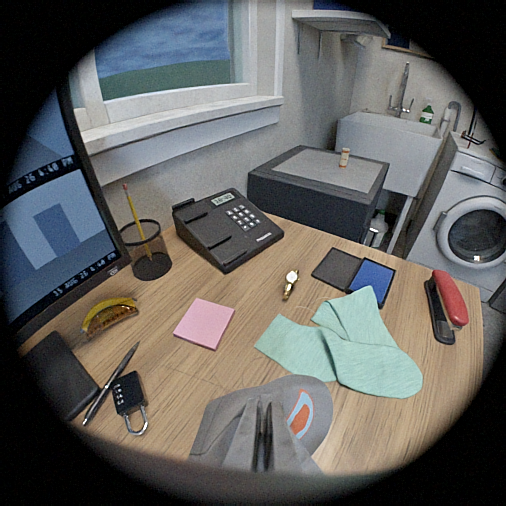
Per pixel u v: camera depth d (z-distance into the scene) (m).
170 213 0.593
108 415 0.265
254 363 0.329
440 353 0.329
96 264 0.292
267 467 0.089
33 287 0.228
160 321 0.382
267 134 0.843
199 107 0.558
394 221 1.928
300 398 0.159
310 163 0.854
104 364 0.319
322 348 0.343
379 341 0.345
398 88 1.392
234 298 0.420
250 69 0.728
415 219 1.648
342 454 0.238
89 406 0.270
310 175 0.762
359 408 0.278
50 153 0.201
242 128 0.692
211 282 0.451
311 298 0.421
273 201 0.799
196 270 0.476
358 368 0.314
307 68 0.906
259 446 0.116
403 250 1.680
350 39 1.035
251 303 0.412
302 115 1.027
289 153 0.959
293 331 0.365
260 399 0.124
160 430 0.257
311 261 0.498
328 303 0.406
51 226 0.228
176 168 0.557
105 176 0.406
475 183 0.994
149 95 0.488
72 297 0.277
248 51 0.693
